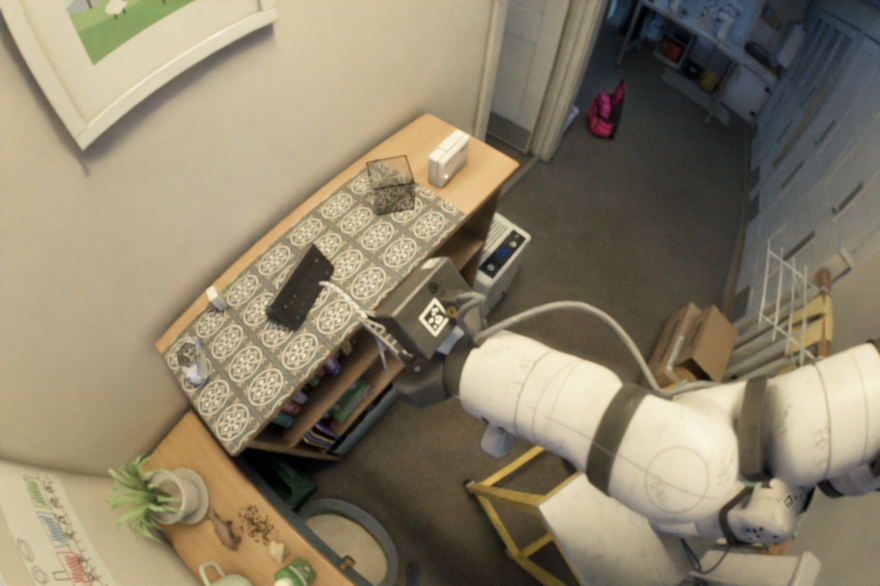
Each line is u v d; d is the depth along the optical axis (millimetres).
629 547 499
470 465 1453
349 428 1392
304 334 600
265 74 463
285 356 583
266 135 550
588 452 193
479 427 1522
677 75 3065
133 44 263
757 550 1014
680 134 2489
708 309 1355
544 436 226
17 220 254
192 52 331
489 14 757
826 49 979
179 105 384
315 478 1421
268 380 566
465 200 722
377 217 701
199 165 479
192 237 553
